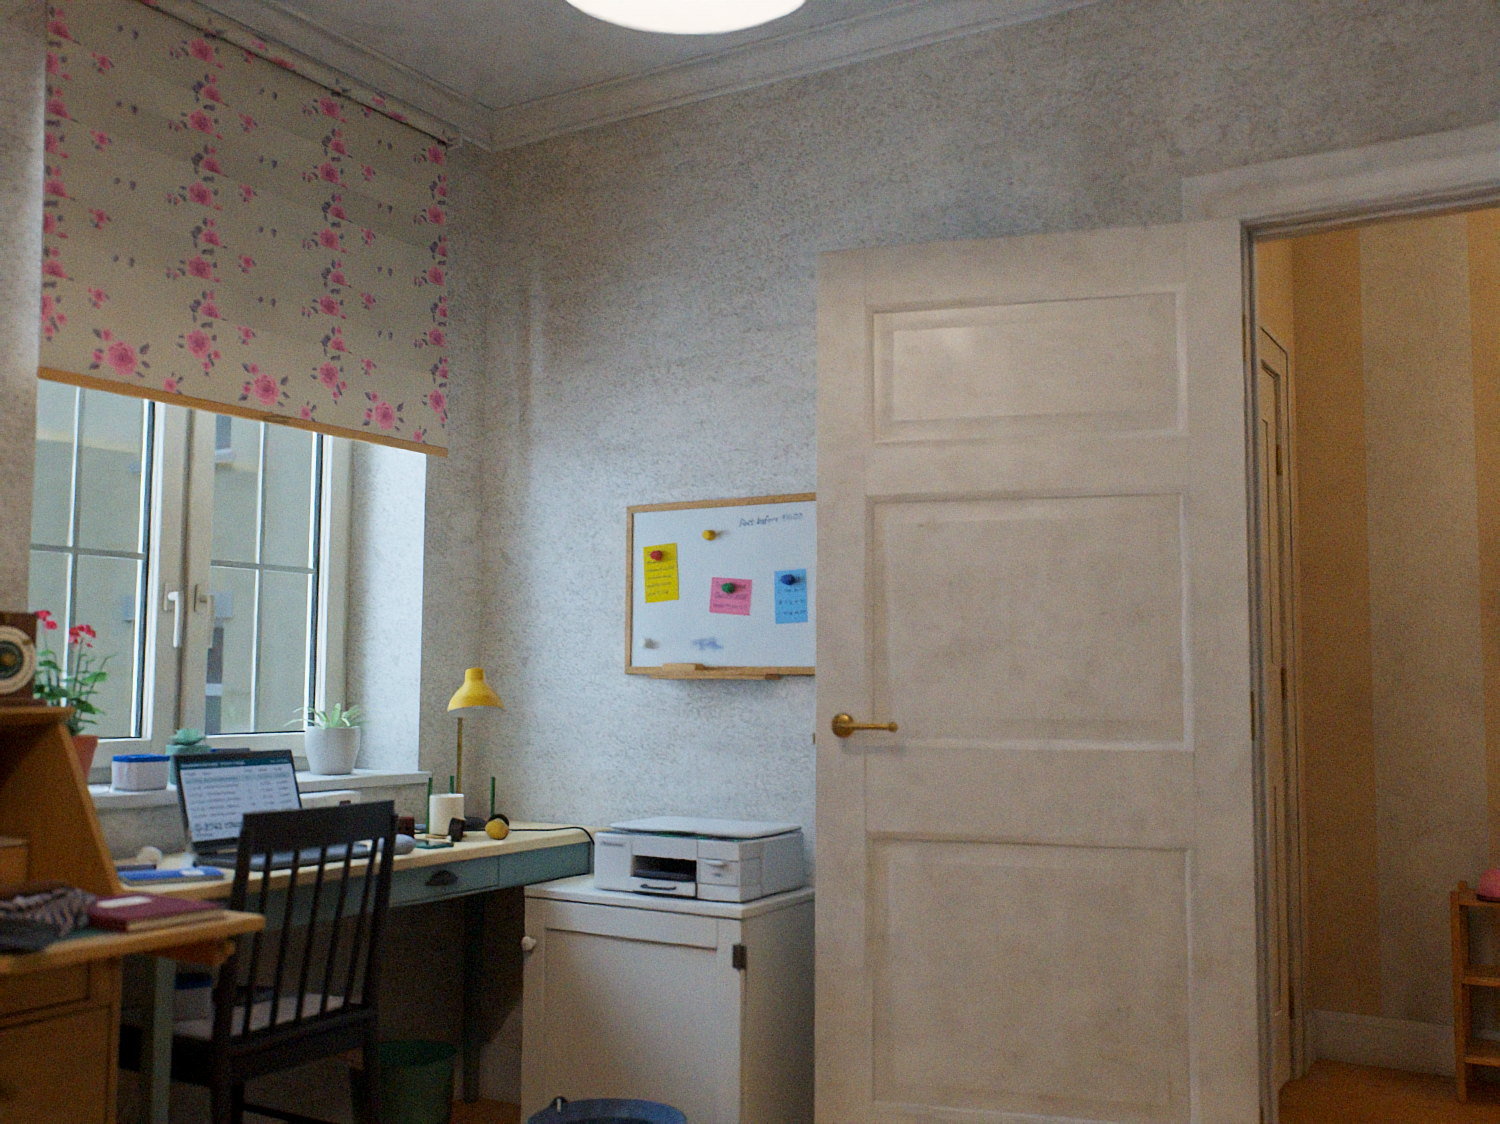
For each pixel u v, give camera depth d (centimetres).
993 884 295.3
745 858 311.5
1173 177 306.1
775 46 355.2
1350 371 439.6
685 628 361.2
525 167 402.4
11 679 258.1
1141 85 311.3
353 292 357.4
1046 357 300.9
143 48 310.0
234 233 327.3
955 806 298.3
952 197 332.9
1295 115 293.8
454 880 317.7
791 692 345.6
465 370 397.4
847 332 312.9
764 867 318.2
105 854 252.3
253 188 332.8
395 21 344.2
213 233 322.3
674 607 363.5
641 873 320.6
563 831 356.9
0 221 283.3
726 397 361.6
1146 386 294.7
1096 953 288.5
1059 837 291.9
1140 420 295.0
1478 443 419.7
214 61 326.3
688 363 368.4
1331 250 445.0
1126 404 295.5
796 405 350.7
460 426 394.9
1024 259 303.4
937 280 308.3
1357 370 438.5
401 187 375.0
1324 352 443.9
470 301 400.2
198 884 262.2
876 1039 300.1
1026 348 302.2
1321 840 434.1
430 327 380.4
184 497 349.0
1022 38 326.6
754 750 349.8
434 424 379.4
